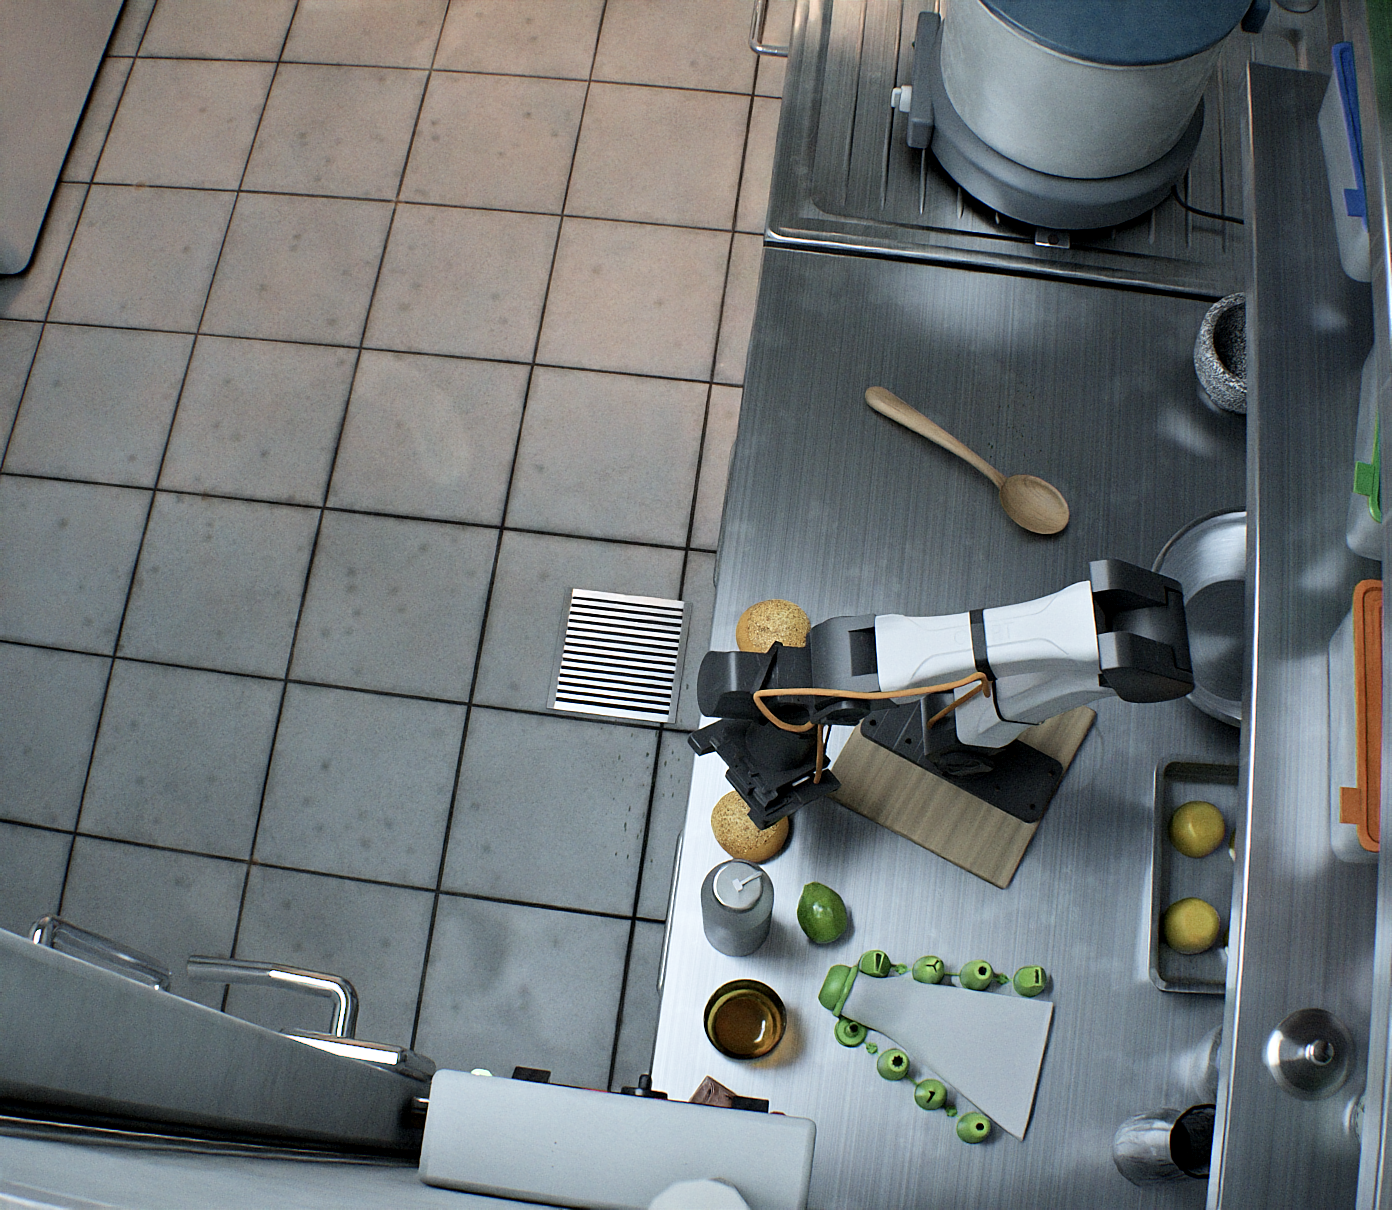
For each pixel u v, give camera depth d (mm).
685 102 3022
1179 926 1602
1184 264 1889
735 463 1818
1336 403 1302
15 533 2766
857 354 1858
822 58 1997
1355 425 1295
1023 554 1776
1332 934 1160
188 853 2577
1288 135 1390
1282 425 1296
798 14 2015
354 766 2619
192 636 2696
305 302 2899
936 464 1812
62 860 2574
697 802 1694
